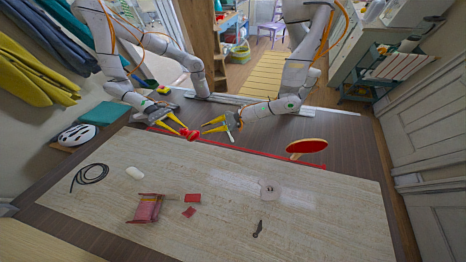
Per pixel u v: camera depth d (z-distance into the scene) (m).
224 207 0.618
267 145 0.816
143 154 0.798
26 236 0.519
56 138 1.178
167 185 0.685
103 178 0.715
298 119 0.938
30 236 0.526
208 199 0.640
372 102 2.024
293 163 0.740
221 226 0.575
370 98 1.845
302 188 0.660
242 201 0.631
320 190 0.652
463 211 0.883
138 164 0.759
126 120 0.973
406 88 1.574
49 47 0.957
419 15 1.408
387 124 1.664
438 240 0.939
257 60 2.968
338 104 2.013
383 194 0.635
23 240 0.493
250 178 0.696
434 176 1.072
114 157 0.790
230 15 2.448
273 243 0.536
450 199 0.948
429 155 1.149
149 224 0.585
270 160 0.754
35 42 0.979
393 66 1.376
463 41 1.184
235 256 0.516
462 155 0.947
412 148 1.300
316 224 0.571
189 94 1.130
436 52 1.378
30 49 0.970
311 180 0.682
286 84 0.457
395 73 1.429
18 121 1.018
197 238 0.552
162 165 0.752
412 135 1.343
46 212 0.624
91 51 1.263
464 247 0.830
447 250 0.886
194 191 0.664
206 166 0.742
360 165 0.725
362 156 0.756
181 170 0.731
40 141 1.149
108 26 0.520
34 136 1.111
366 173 0.698
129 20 4.619
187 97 1.118
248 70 2.717
